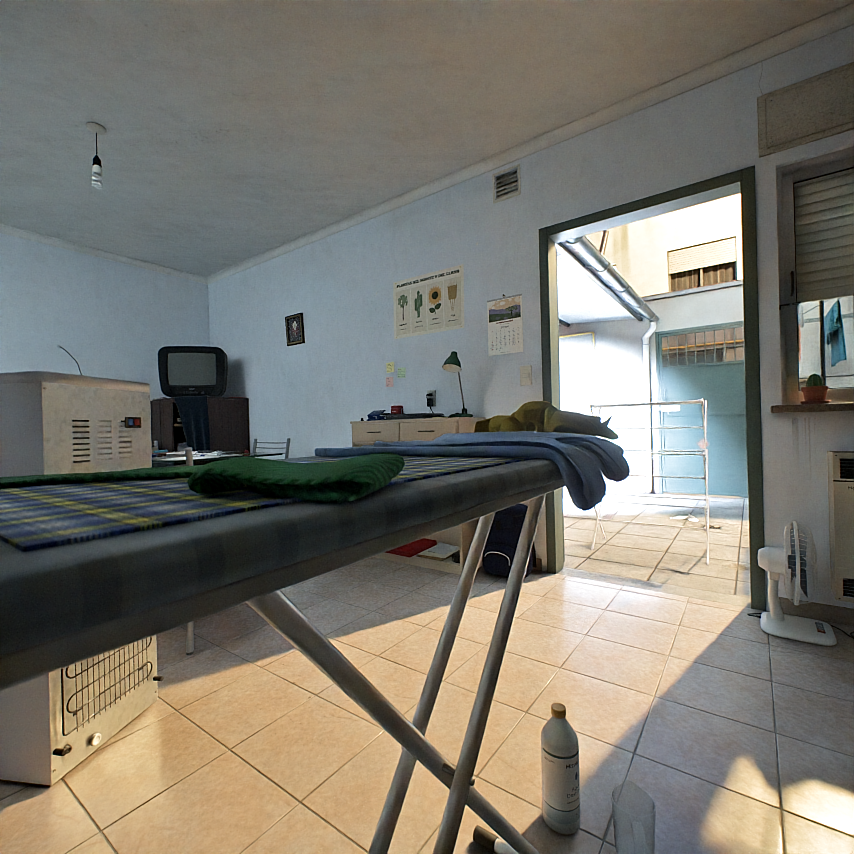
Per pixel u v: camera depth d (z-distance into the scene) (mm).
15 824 1035
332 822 1019
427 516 258
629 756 1197
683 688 1496
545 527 2712
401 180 3083
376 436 3050
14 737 1148
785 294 2079
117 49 1979
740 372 5030
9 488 291
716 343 6373
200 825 1020
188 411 4176
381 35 1942
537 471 390
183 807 1070
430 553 2887
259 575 181
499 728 1321
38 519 179
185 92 2238
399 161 2863
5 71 2082
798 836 956
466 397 3027
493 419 806
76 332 3996
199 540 154
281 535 177
